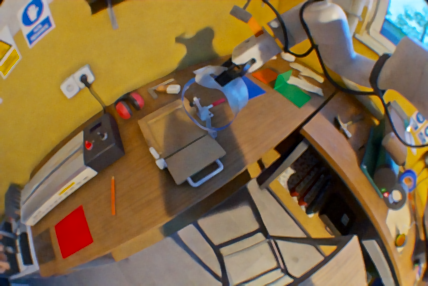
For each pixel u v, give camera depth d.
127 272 0.814
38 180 0.297
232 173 0.423
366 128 0.517
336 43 0.133
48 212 0.305
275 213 1.124
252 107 0.568
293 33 0.194
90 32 0.320
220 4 0.546
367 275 0.399
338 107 0.591
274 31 0.207
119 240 0.308
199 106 0.462
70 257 0.234
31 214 0.219
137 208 0.366
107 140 0.389
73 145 0.389
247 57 0.253
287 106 0.575
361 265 0.180
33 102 0.282
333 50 0.149
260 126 0.515
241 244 1.002
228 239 1.031
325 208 0.877
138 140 0.493
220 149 0.440
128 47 0.493
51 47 0.223
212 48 0.773
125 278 0.775
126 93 0.601
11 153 0.235
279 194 1.025
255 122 0.525
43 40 0.170
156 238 0.865
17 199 0.262
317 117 0.544
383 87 0.090
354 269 0.183
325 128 0.511
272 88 0.642
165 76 0.718
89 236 0.296
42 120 0.370
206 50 0.763
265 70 0.730
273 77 0.691
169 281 0.816
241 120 0.531
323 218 0.827
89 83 0.448
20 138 0.277
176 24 0.538
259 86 0.648
